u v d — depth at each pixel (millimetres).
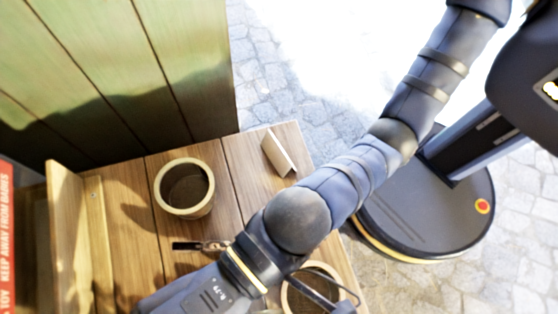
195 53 465
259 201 484
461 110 1555
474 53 494
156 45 430
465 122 903
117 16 373
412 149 545
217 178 492
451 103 1568
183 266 439
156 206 468
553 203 1404
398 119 558
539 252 1314
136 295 421
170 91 529
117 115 546
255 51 1589
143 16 383
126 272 431
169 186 465
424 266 1254
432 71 504
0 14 331
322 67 1583
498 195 1397
